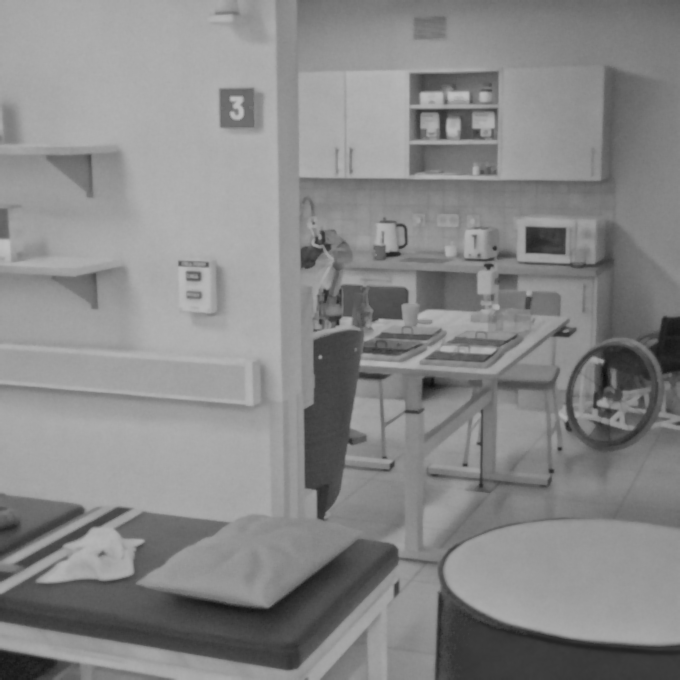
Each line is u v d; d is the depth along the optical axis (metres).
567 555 1.666
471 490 5.773
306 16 8.017
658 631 1.430
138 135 3.207
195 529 3.145
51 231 3.355
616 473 6.044
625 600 1.510
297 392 3.275
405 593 4.530
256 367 3.144
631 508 5.500
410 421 4.753
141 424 3.353
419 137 7.761
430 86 7.758
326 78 7.696
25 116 3.324
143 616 2.596
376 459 6.157
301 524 2.898
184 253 3.216
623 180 7.453
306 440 3.934
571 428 6.613
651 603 1.501
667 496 5.671
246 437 3.240
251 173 3.107
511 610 1.494
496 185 7.734
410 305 5.532
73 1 3.211
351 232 8.144
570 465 6.189
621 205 7.482
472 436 6.769
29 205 3.367
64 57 3.249
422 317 5.800
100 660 2.651
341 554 2.958
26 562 2.904
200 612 2.613
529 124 7.281
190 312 3.239
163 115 3.171
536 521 1.839
